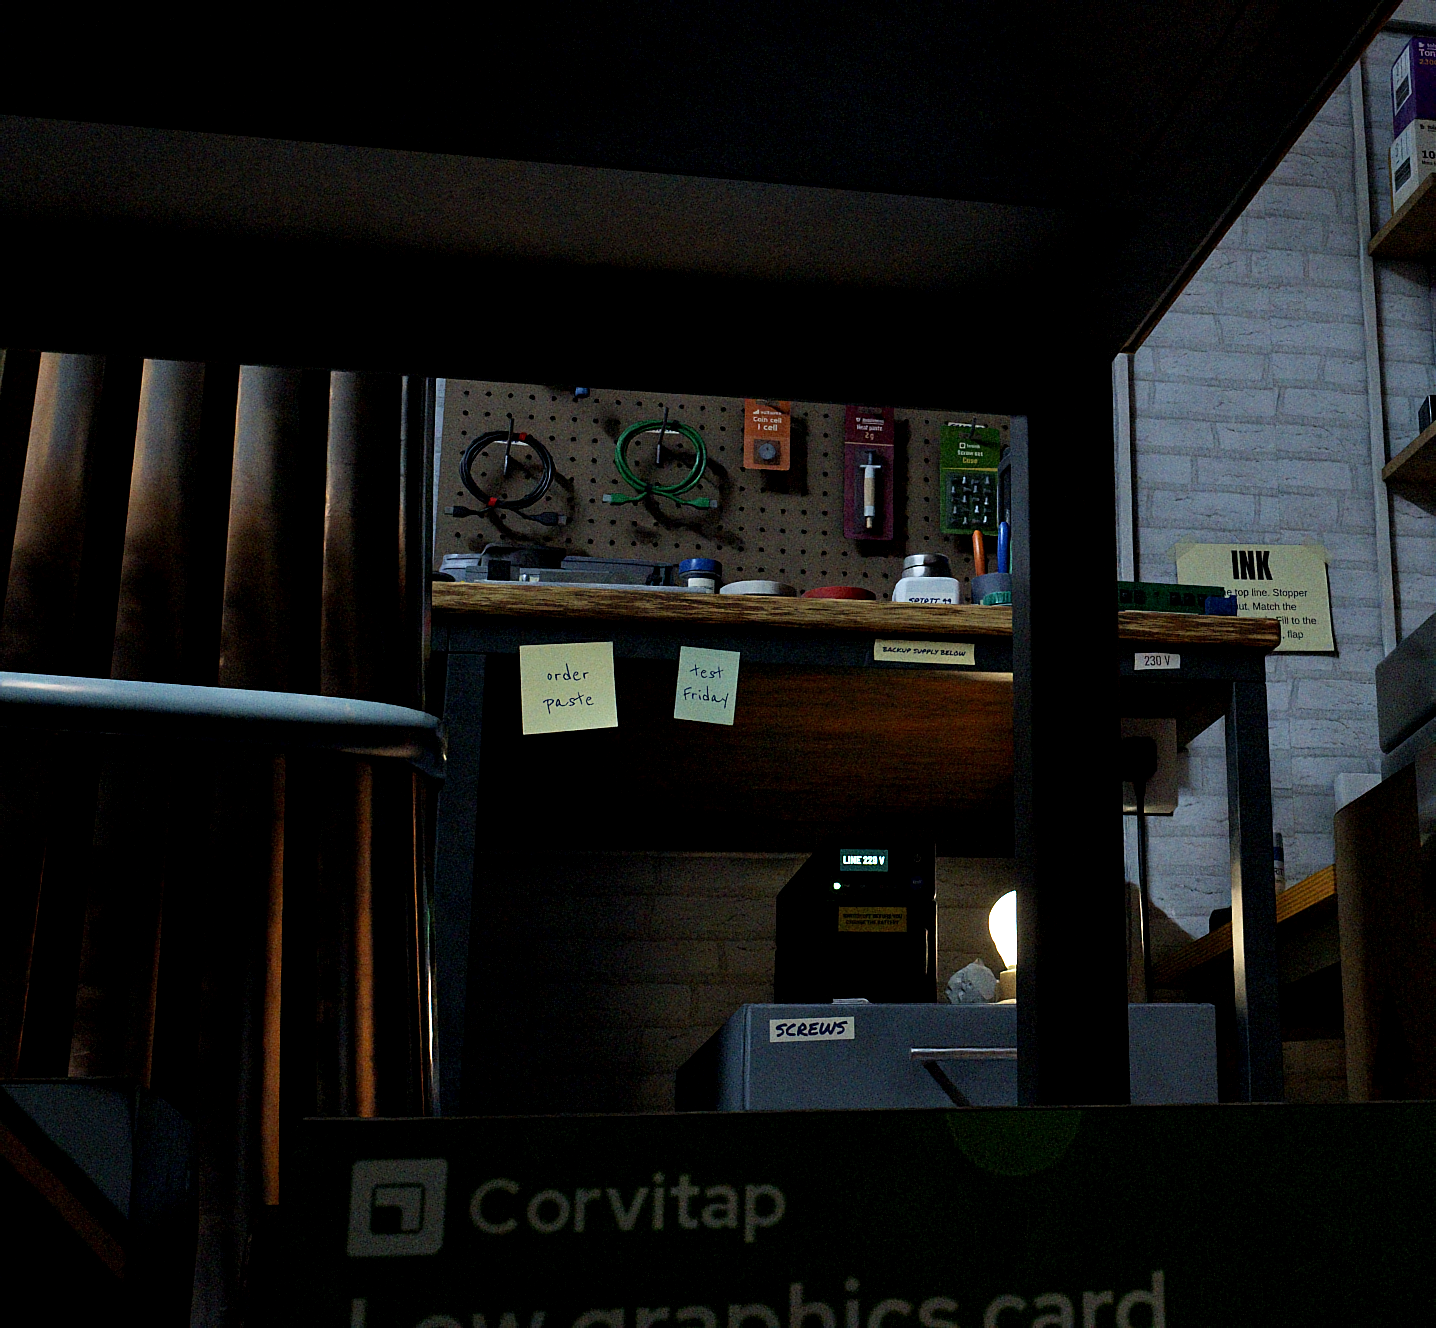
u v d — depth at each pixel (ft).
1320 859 11.079
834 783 9.686
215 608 4.270
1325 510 11.634
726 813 10.088
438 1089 4.241
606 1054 9.963
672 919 10.203
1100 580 3.921
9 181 3.563
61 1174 1.597
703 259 3.902
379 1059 4.090
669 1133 1.395
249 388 4.392
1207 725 8.634
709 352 3.962
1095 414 4.009
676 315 3.966
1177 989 10.707
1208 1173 1.462
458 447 10.502
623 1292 1.362
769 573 10.709
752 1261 1.384
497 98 2.540
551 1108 9.841
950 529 10.928
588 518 10.562
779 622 7.718
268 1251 3.075
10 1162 1.591
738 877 10.333
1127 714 8.370
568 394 10.710
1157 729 8.279
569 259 3.881
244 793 4.133
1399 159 11.989
